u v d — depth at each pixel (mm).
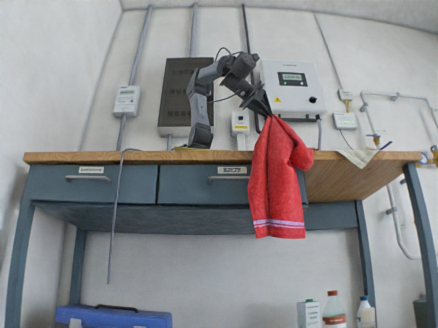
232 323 1094
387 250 1219
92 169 855
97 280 1166
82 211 876
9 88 846
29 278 928
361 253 1183
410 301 1094
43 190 820
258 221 717
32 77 987
